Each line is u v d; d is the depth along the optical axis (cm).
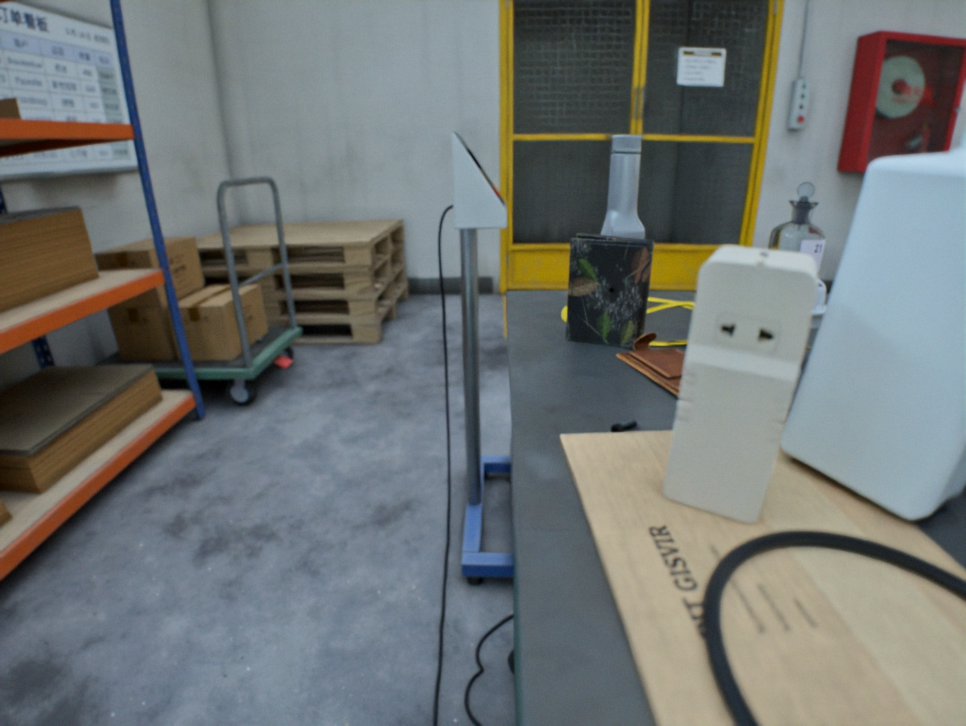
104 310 223.8
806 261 22.0
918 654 17.4
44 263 138.7
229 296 205.7
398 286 332.2
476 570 113.0
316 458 167.0
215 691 90.1
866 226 24.5
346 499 146.3
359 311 261.9
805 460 28.7
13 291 128.5
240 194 342.6
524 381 43.5
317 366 242.5
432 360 245.9
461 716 86.3
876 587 20.7
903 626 18.6
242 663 96.1
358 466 162.2
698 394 24.4
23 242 130.9
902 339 23.5
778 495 27.3
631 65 471.0
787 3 273.5
